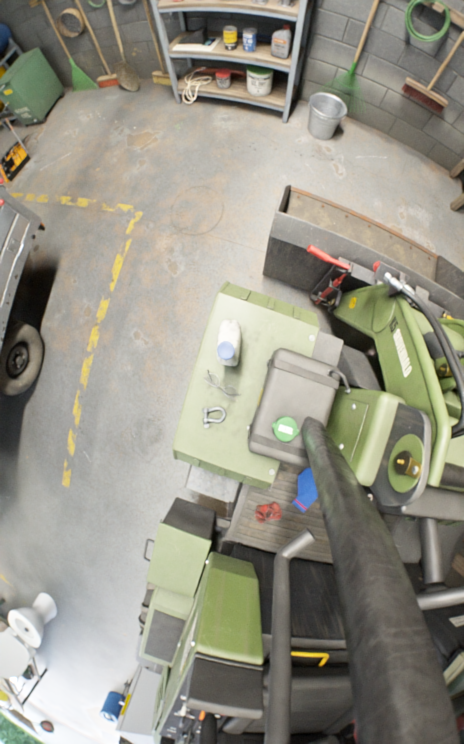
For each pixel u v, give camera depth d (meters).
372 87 1.226
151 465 1.498
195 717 0.339
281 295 1.530
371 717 0.062
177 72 1.517
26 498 1.482
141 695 0.926
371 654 0.100
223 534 1.485
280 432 0.675
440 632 0.714
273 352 0.788
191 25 1.053
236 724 0.408
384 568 0.162
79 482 1.491
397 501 0.390
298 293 1.531
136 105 1.582
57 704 1.354
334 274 1.066
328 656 0.520
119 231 1.543
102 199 1.551
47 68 1.189
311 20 0.881
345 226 1.505
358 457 0.516
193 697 0.253
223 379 0.836
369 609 0.129
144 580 1.470
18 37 0.750
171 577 0.842
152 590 0.965
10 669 0.690
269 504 0.993
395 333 0.620
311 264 1.124
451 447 0.492
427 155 1.554
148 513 1.488
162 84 1.585
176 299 1.528
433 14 0.481
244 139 1.566
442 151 1.429
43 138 1.578
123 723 0.664
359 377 0.669
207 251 1.538
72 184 1.557
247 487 1.009
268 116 1.575
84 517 1.483
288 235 0.986
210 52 1.081
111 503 1.488
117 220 1.545
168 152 1.562
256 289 1.531
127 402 1.509
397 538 1.482
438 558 0.389
